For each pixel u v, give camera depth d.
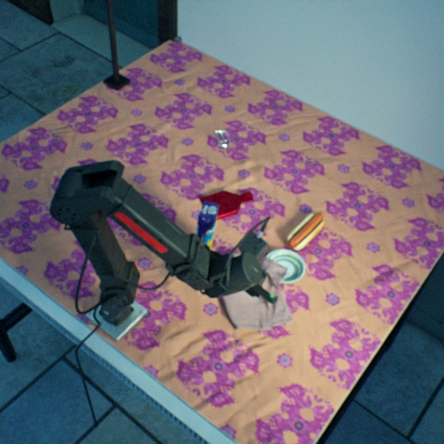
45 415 1.996
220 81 1.837
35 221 1.419
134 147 1.613
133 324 1.235
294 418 1.132
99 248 1.040
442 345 2.266
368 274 1.372
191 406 1.136
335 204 1.515
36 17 3.648
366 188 1.560
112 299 1.145
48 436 1.950
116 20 3.537
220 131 1.645
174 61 1.893
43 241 1.380
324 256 1.400
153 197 1.494
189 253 1.037
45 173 1.527
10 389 2.049
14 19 3.605
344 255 1.405
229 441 1.099
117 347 1.210
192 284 1.074
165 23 2.899
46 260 1.344
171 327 1.248
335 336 1.257
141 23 3.415
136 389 1.185
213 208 1.257
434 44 1.424
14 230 1.397
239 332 1.250
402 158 1.648
